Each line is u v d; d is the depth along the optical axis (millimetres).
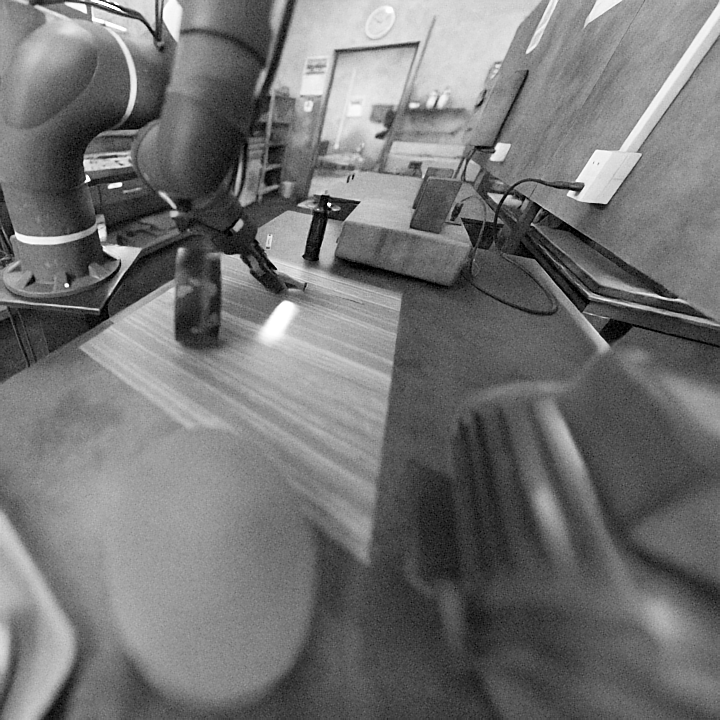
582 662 106
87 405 308
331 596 188
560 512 138
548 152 852
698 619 103
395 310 484
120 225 2693
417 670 164
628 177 511
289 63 4249
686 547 110
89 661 163
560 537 136
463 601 158
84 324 550
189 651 122
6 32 351
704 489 102
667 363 144
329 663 165
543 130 943
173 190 288
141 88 422
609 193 534
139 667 162
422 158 3661
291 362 371
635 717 101
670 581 112
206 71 229
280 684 158
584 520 136
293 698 155
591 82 754
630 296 550
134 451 267
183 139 250
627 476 126
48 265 470
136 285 2131
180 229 394
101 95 370
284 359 375
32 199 414
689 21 502
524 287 572
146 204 3056
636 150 513
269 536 157
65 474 248
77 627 174
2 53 359
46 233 448
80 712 149
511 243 914
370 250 601
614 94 638
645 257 424
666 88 478
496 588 142
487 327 452
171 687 114
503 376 362
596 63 763
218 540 155
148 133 343
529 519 147
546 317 481
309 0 3846
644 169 483
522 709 129
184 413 301
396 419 304
